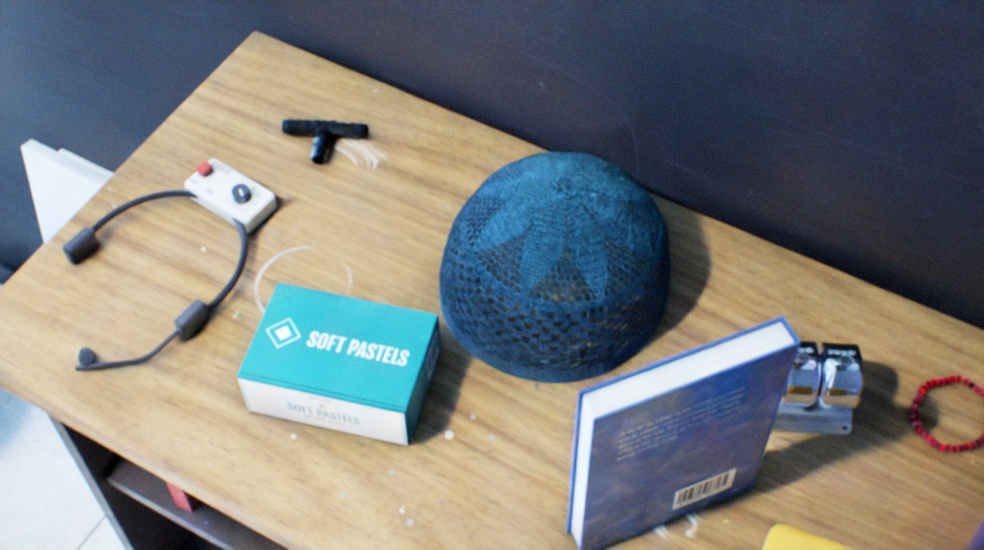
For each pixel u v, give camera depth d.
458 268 0.966
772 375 0.786
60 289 1.035
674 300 1.021
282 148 1.125
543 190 0.942
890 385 0.971
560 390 0.972
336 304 0.961
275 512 0.914
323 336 0.943
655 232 0.963
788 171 1.000
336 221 1.074
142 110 1.471
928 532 0.898
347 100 1.159
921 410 0.957
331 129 1.118
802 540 0.804
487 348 0.970
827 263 1.055
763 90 0.952
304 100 1.160
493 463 0.935
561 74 1.055
